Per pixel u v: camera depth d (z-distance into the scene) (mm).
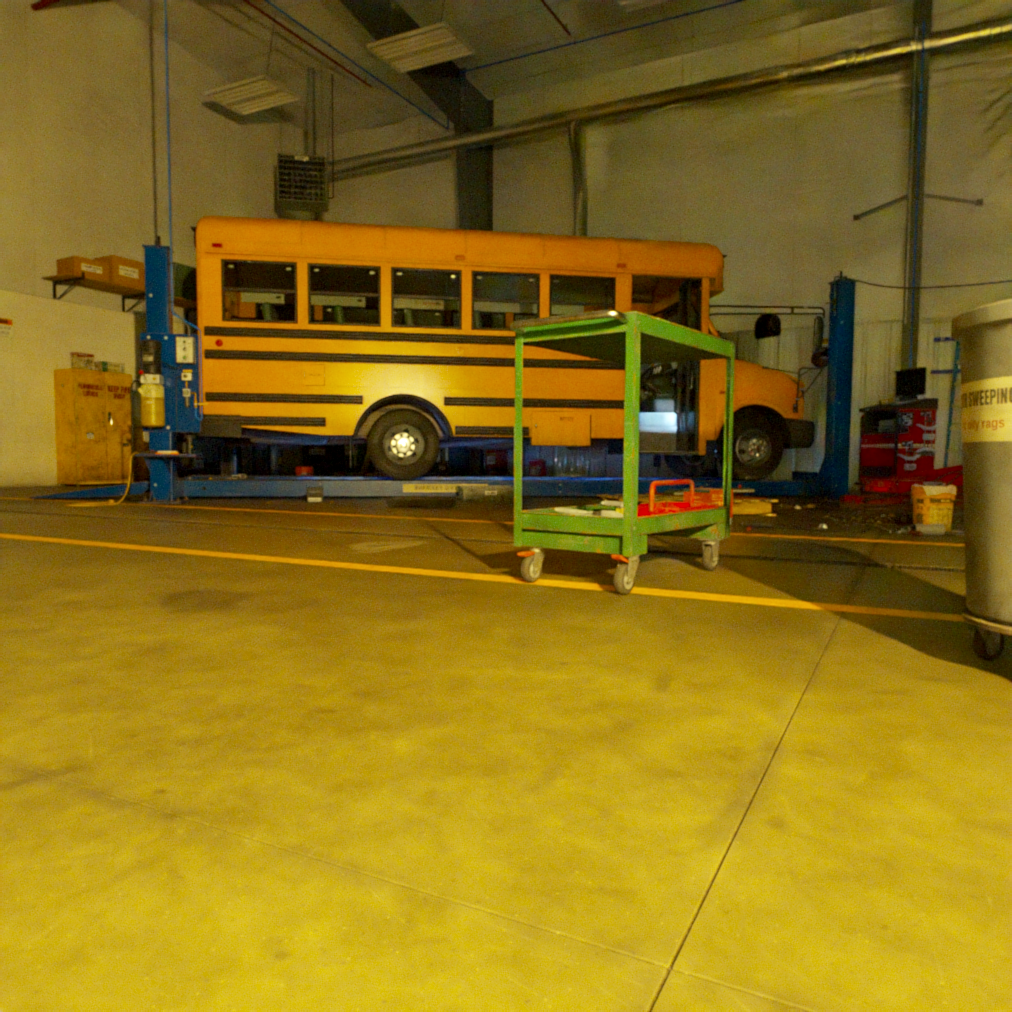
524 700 1419
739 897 785
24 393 10790
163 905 764
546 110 13555
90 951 693
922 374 9770
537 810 976
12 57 10640
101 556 3405
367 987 648
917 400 9619
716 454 9945
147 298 7150
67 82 11324
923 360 11003
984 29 9742
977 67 10667
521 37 12246
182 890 791
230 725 1277
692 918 753
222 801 995
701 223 12478
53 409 11160
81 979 656
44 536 4227
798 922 743
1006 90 10533
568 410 8529
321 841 894
